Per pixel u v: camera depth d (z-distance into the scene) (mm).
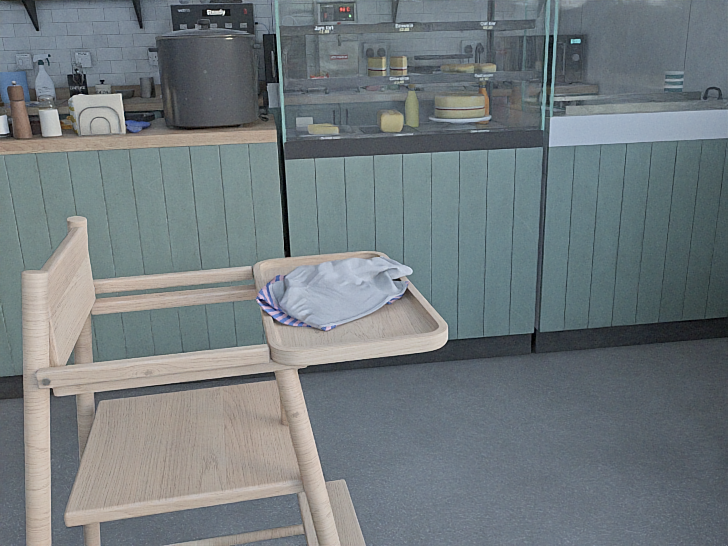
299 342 934
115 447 1084
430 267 2540
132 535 1771
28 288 837
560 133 2456
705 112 2505
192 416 1169
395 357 2658
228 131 2314
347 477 1983
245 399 1220
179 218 2365
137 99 4125
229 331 2508
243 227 2403
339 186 2406
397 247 2500
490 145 2435
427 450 2104
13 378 2481
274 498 1900
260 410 1181
